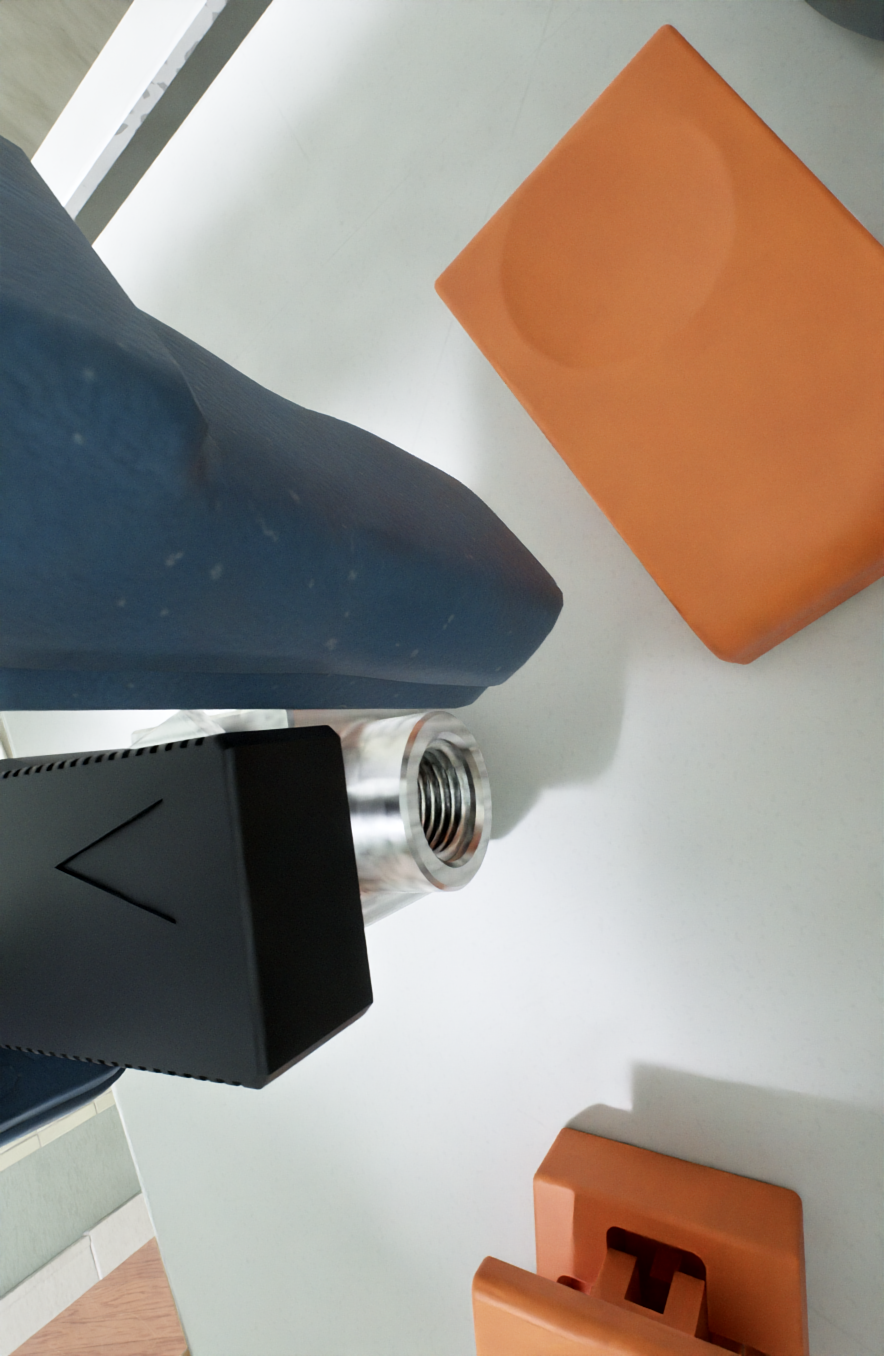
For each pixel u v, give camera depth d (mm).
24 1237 1178
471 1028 101
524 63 98
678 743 87
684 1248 76
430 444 105
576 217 66
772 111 82
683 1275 76
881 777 77
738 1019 84
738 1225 75
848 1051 78
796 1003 81
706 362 61
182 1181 131
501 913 99
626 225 65
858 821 78
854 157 78
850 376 57
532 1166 97
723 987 85
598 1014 92
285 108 119
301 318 117
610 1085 91
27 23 377
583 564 93
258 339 122
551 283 68
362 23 111
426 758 81
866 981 77
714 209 60
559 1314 66
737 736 84
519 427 98
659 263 64
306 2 117
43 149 153
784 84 82
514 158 98
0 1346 1078
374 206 110
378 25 110
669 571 64
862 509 57
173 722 71
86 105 146
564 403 67
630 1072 90
